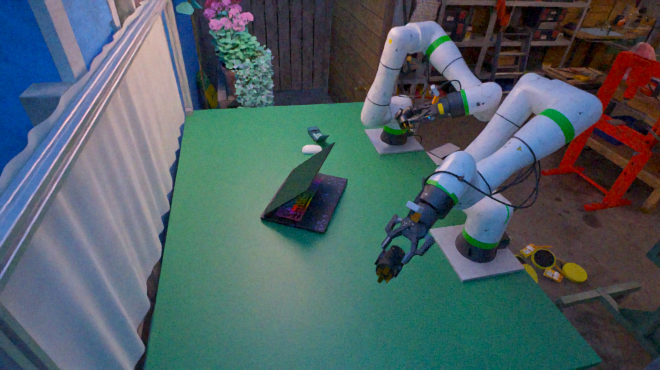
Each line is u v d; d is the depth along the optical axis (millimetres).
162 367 964
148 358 981
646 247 2741
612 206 3106
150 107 1450
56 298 626
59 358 634
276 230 1407
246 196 1562
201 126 2035
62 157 578
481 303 1193
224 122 2090
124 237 1005
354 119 2228
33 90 837
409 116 1440
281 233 1395
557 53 5184
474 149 1303
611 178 3499
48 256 605
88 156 830
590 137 3493
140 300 1047
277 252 1316
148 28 1263
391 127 1919
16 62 841
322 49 4382
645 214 3072
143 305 1066
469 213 1272
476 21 4610
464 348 1062
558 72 3408
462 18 4043
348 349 1037
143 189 1215
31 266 567
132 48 1038
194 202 1509
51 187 542
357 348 1041
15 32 806
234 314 1104
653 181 2998
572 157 3388
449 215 1546
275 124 2110
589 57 5375
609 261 2597
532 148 1061
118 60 921
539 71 4831
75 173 740
